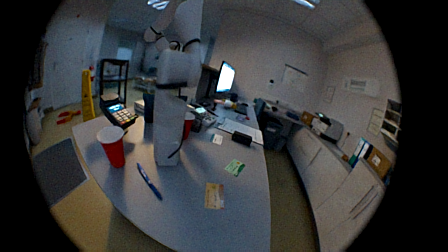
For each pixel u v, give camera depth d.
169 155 0.304
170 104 0.247
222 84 1.153
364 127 0.486
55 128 0.532
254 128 0.805
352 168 0.418
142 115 0.561
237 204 0.242
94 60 1.566
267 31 1.749
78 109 1.249
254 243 0.130
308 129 1.439
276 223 0.634
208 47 4.342
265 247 0.114
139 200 0.180
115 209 0.448
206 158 0.401
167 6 0.316
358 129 0.597
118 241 0.221
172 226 0.151
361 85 0.554
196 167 0.347
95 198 0.407
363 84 0.509
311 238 0.324
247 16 1.761
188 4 0.230
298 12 1.021
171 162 0.318
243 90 2.260
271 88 2.045
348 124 0.822
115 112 0.323
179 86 0.241
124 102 1.874
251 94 2.231
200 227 0.166
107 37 2.703
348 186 0.336
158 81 0.227
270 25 1.682
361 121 0.558
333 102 1.270
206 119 0.654
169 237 0.124
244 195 0.274
